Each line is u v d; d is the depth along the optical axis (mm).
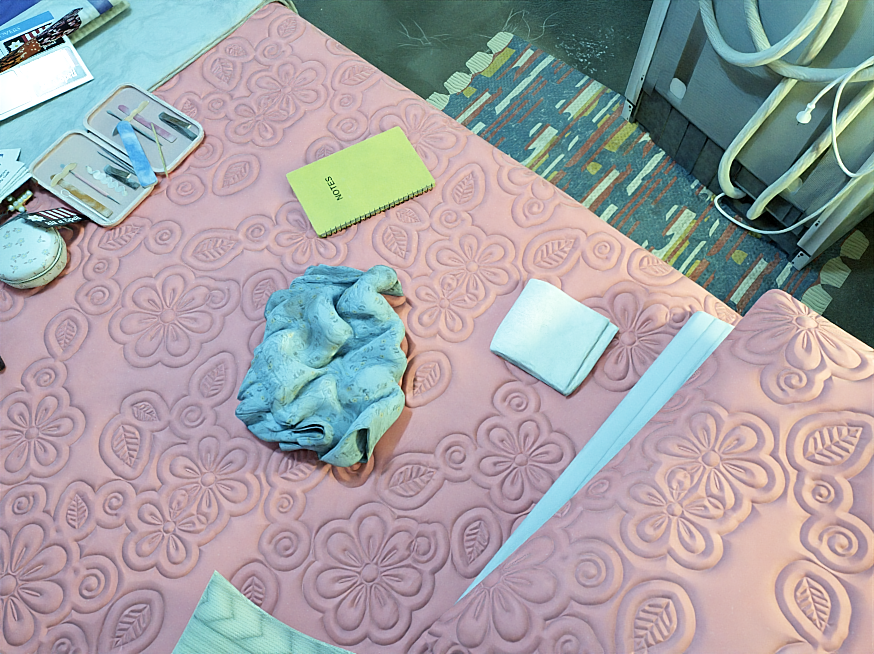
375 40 2008
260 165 1117
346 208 1064
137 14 1247
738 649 622
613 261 1012
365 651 813
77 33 1207
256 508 886
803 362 776
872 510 679
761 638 625
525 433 920
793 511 696
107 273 1039
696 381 821
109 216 1074
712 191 1748
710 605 648
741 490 715
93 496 898
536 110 1878
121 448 924
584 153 1813
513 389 946
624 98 1889
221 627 765
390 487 894
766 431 745
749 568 666
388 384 906
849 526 677
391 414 893
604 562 693
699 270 1659
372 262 1036
